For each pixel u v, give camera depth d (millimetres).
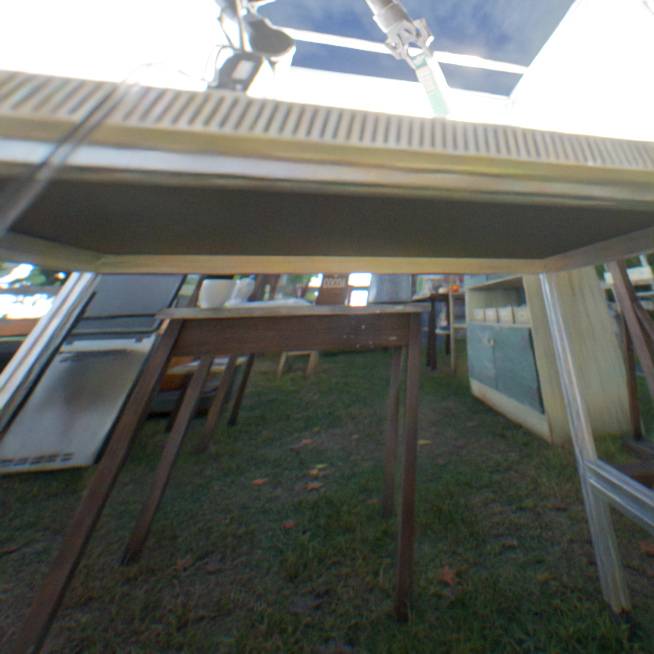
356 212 528
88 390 1495
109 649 601
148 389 760
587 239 782
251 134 251
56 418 1421
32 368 655
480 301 2822
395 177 296
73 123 229
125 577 761
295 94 1330
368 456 1385
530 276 1914
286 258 886
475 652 569
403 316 997
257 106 271
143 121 238
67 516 1015
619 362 1727
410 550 703
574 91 1104
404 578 677
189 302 1781
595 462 754
